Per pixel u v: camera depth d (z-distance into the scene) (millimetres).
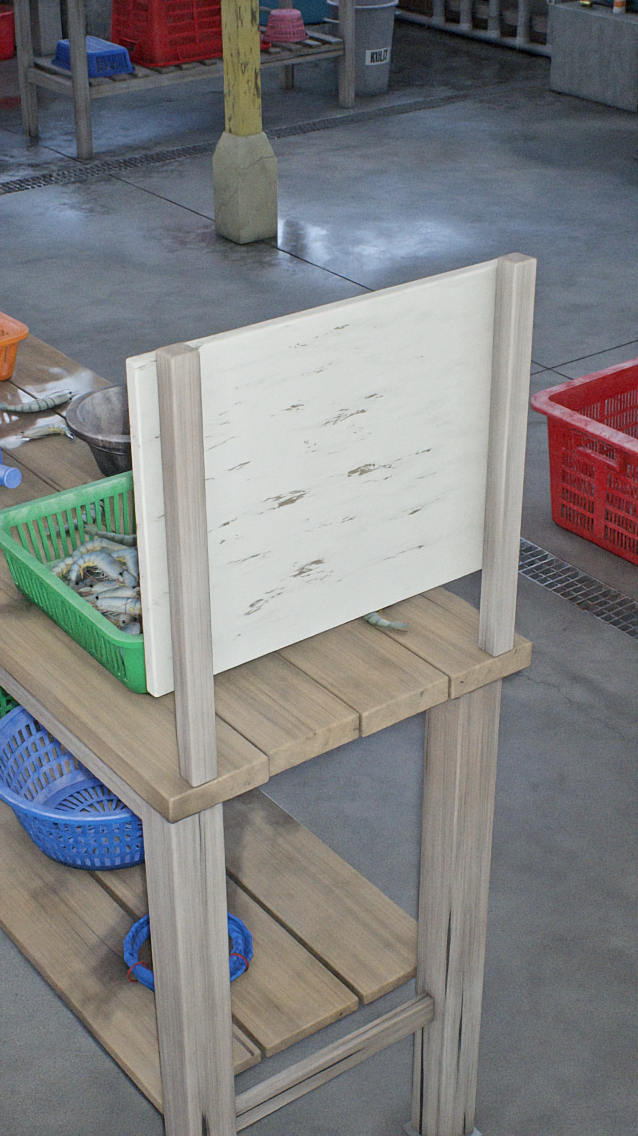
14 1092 2387
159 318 5064
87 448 2354
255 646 1678
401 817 2938
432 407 1694
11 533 2135
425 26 8778
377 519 1711
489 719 1953
